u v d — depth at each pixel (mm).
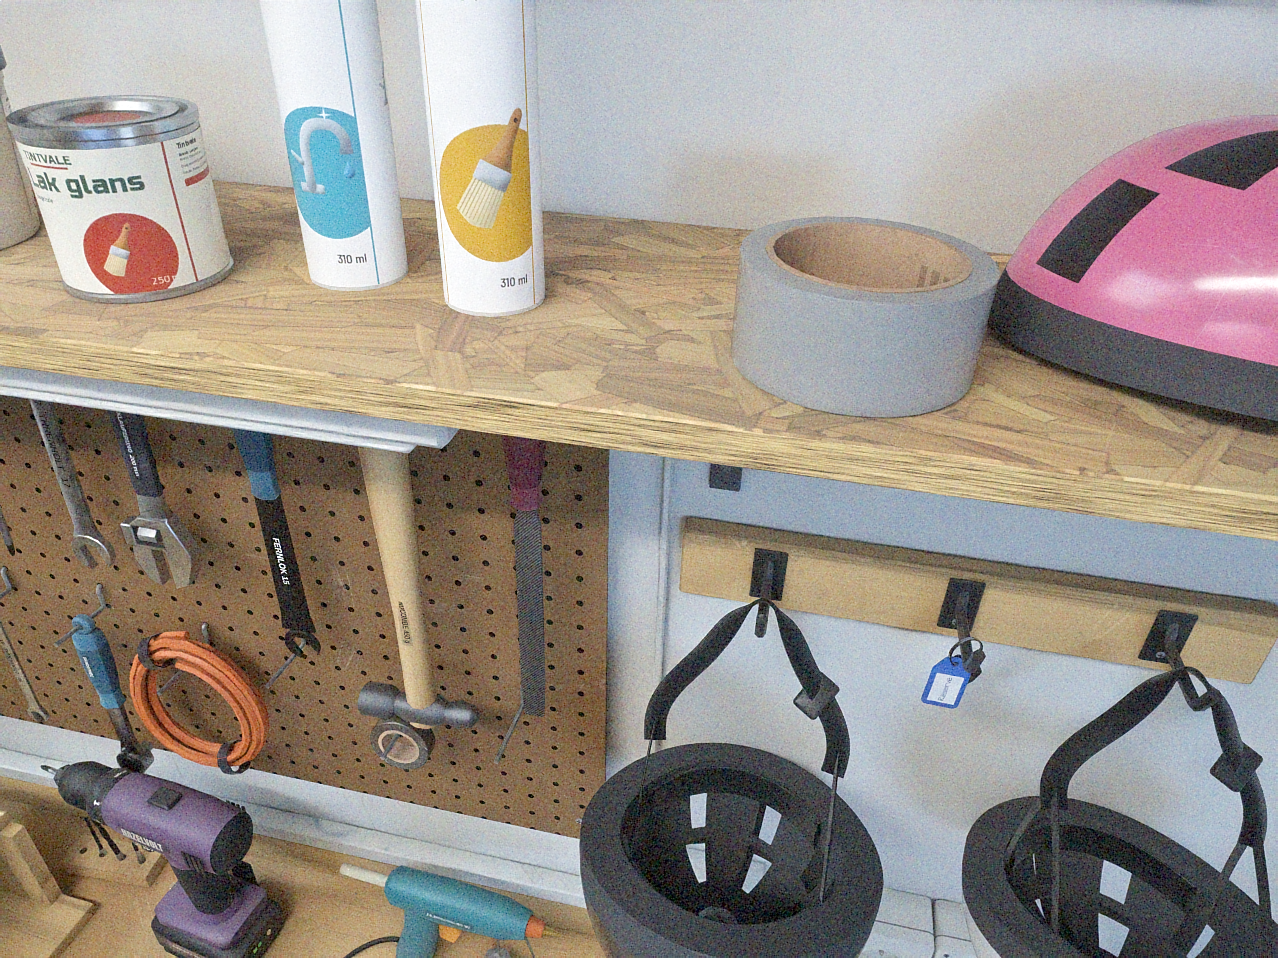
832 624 685
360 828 978
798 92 489
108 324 398
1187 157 342
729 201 529
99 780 848
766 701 744
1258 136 337
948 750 729
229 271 450
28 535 799
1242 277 315
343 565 732
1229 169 344
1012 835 676
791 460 337
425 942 893
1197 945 790
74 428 714
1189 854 674
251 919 909
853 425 338
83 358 386
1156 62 446
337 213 416
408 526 626
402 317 412
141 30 551
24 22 565
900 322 320
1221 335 320
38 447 735
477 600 720
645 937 523
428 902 845
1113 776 706
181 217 414
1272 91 442
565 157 536
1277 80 439
